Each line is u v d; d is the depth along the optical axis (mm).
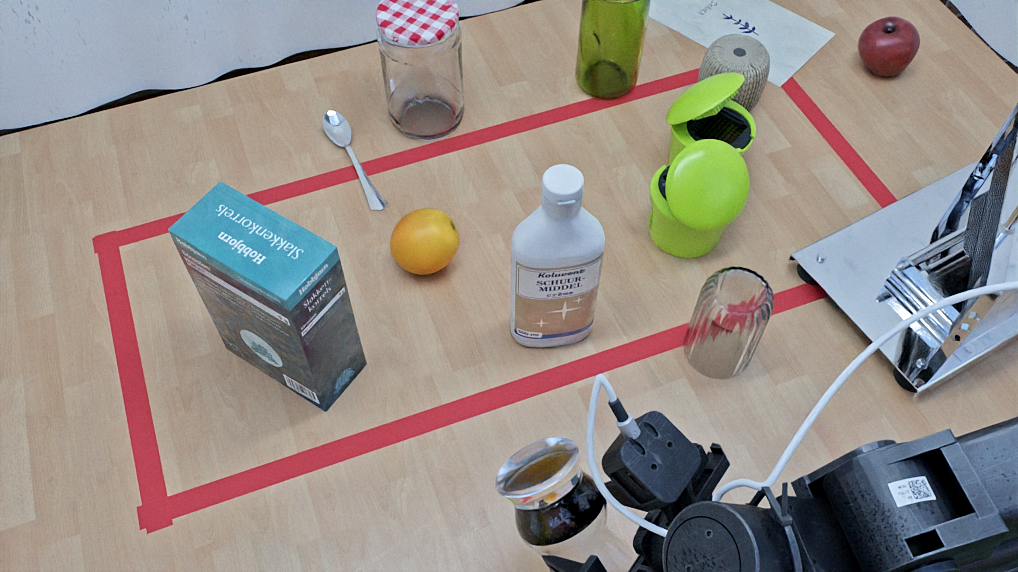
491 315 870
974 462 464
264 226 696
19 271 900
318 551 737
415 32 880
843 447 790
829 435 797
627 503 669
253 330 755
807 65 1073
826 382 827
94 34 968
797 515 480
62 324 864
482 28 1112
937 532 448
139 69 1025
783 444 792
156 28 977
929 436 471
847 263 875
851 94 1044
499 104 1036
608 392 525
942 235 895
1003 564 539
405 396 819
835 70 1068
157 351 847
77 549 739
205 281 733
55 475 776
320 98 1041
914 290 842
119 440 794
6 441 794
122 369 835
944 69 1069
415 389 823
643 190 961
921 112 1027
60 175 974
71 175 974
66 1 925
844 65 1073
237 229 694
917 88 1050
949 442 467
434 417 807
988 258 782
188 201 952
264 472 777
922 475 467
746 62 968
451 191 960
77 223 935
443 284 891
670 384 826
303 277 669
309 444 792
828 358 842
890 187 963
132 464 781
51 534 746
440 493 766
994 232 798
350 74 1065
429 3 907
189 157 989
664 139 1004
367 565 731
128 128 1014
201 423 804
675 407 813
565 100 1039
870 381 828
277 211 944
